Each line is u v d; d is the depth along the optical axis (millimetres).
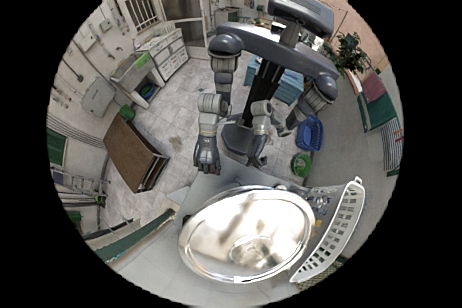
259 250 102
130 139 1026
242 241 112
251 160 395
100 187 910
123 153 963
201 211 126
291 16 116
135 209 1072
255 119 398
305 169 1300
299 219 122
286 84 1327
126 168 905
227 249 108
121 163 919
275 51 254
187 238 107
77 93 391
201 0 750
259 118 386
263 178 467
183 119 1591
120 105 1321
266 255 95
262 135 374
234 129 1277
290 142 1478
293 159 1392
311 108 358
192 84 1820
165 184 1273
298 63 252
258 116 396
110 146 982
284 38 216
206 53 1884
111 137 1027
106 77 845
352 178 460
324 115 1333
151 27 1037
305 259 108
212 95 308
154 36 1115
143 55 992
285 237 111
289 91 1408
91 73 529
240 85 1807
